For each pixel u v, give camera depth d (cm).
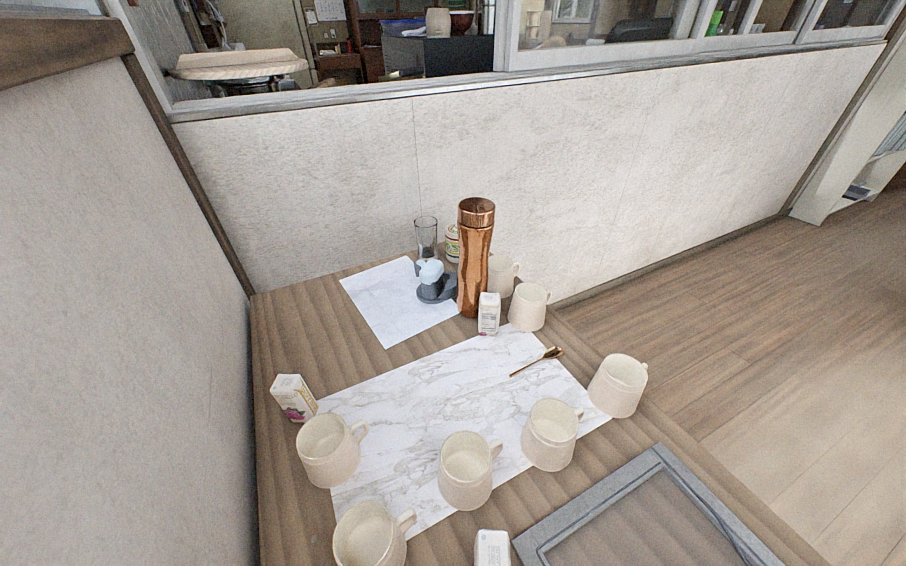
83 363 27.9
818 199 236.4
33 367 23.4
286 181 84.5
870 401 133.4
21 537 19.3
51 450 22.8
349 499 50.1
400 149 93.1
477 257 68.2
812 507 105.6
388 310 82.3
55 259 28.6
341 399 63.2
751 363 148.8
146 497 30.1
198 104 72.3
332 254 101.4
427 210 108.0
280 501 50.2
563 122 113.1
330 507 49.4
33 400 22.7
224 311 68.2
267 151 79.1
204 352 52.2
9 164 27.0
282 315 81.7
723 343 158.0
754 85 148.9
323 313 82.0
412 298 85.6
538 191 125.3
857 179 271.9
